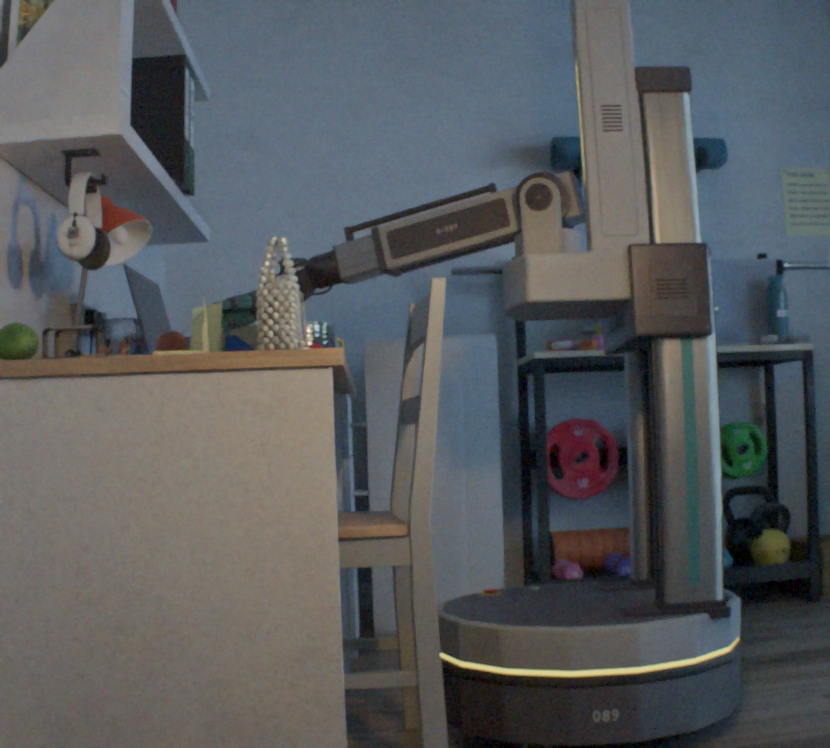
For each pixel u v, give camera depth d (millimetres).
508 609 2187
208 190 3970
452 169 3989
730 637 2047
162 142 2608
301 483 1818
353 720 2341
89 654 1799
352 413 3943
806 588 3732
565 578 3529
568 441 3803
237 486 1816
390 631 3206
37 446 1813
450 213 2290
